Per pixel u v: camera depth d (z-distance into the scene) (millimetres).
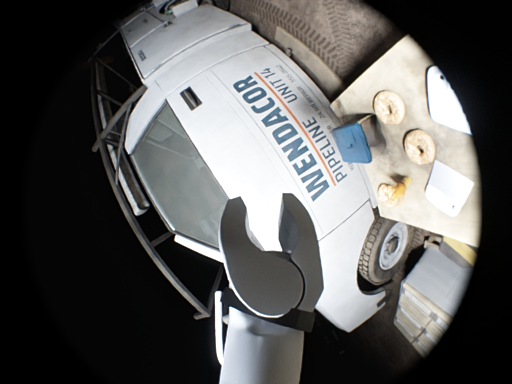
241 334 70
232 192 714
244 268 91
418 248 759
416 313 382
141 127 727
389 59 96
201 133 669
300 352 62
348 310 860
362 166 693
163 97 636
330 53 608
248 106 646
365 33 246
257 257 95
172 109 655
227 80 618
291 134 667
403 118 169
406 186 238
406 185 238
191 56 576
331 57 636
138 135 751
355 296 835
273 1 385
